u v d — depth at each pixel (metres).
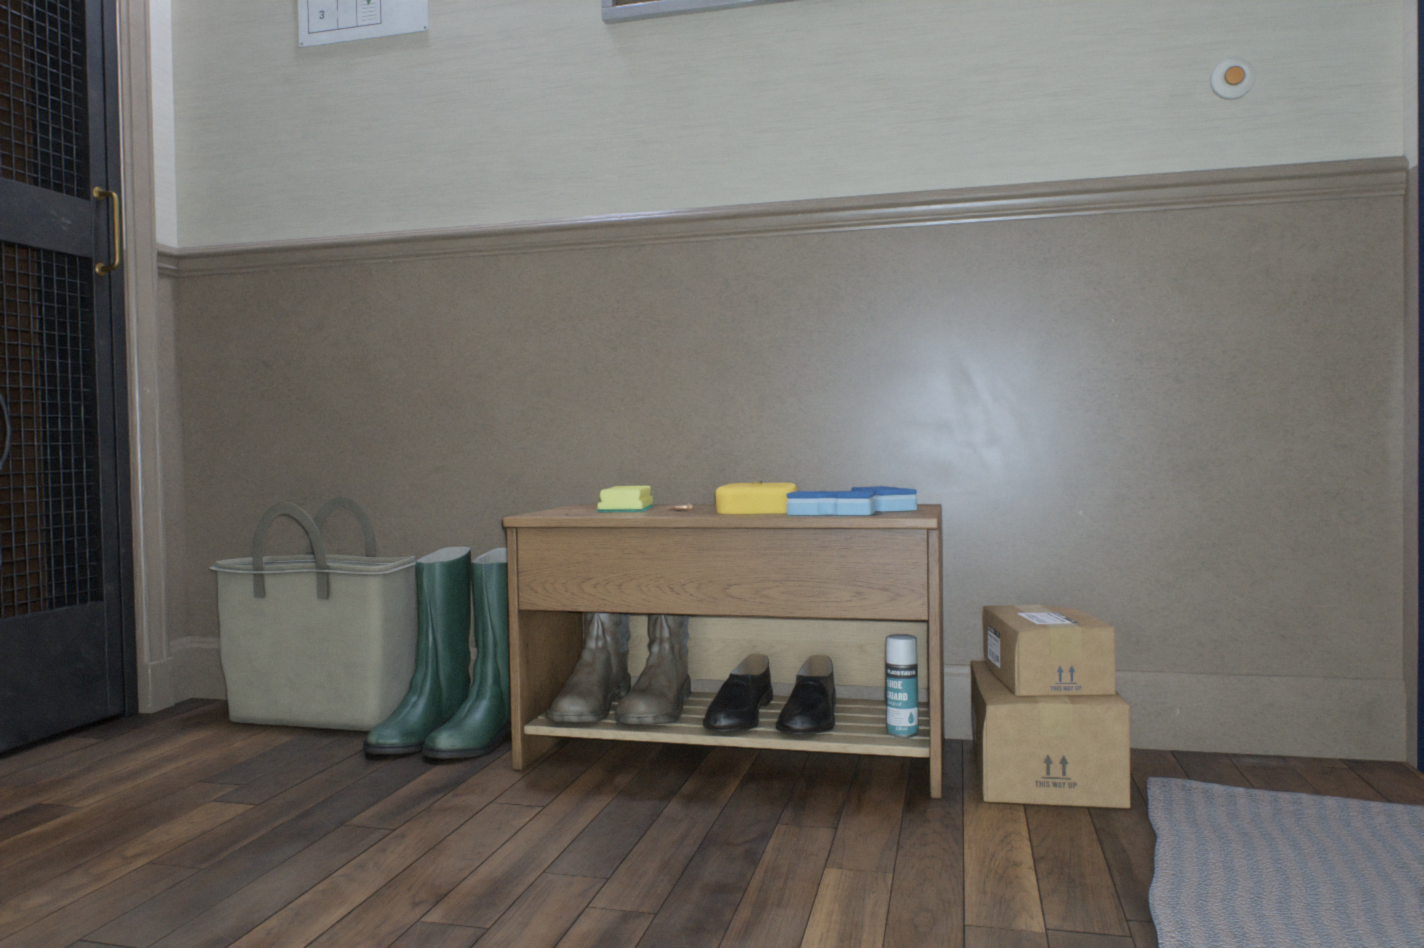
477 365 2.132
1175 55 1.785
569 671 1.979
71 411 2.042
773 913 1.212
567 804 1.592
